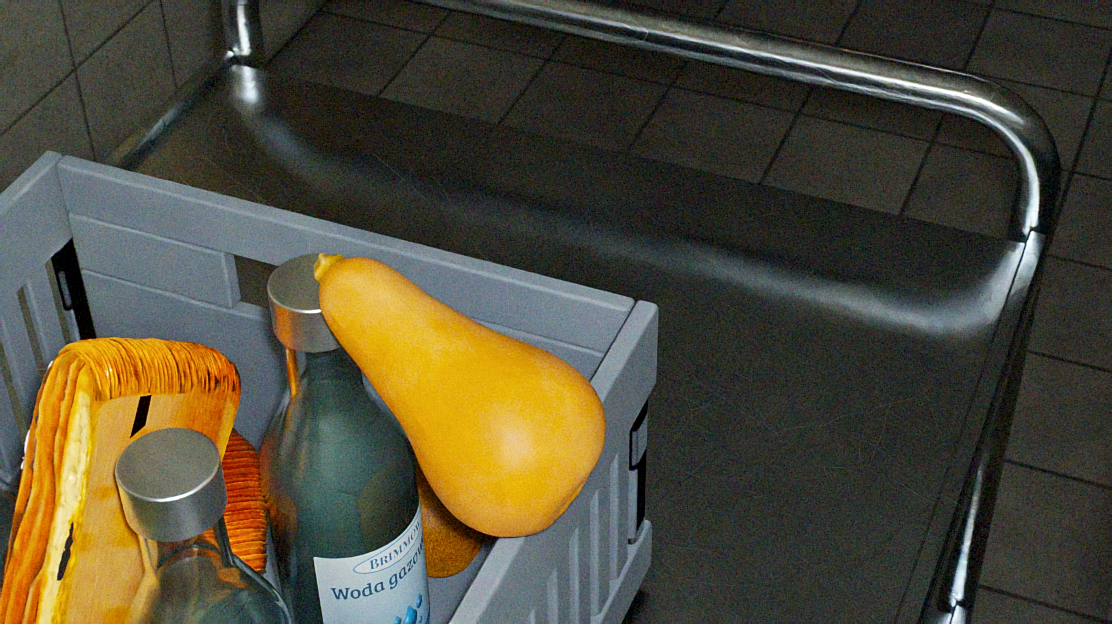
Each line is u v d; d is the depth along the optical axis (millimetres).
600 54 2763
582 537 716
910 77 1003
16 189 798
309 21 2847
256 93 1160
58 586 614
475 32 2816
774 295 999
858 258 1023
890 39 2786
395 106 1147
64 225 833
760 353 962
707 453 905
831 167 2530
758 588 837
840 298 996
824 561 850
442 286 763
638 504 792
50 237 825
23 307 999
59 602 613
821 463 899
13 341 821
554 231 1046
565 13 1065
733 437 914
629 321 724
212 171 1095
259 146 1115
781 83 2695
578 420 600
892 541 859
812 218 1052
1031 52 2752
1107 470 2071
